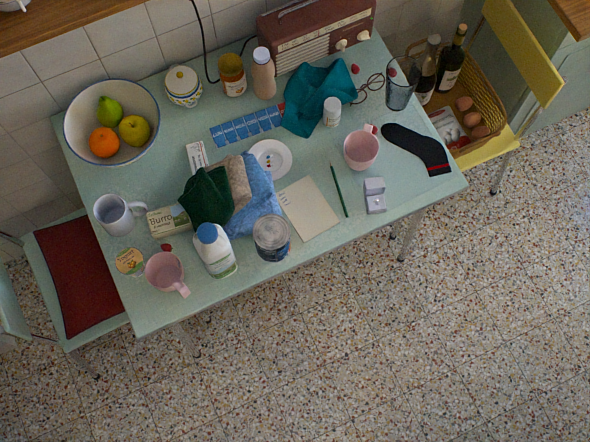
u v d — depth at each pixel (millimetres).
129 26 1589
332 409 2243
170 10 1604
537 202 2481
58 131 1737
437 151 1712
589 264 2403
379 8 2015
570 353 2301
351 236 1643
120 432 2220
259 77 1657
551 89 1787
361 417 2234
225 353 2304
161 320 1576
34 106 1696
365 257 2414
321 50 1747
